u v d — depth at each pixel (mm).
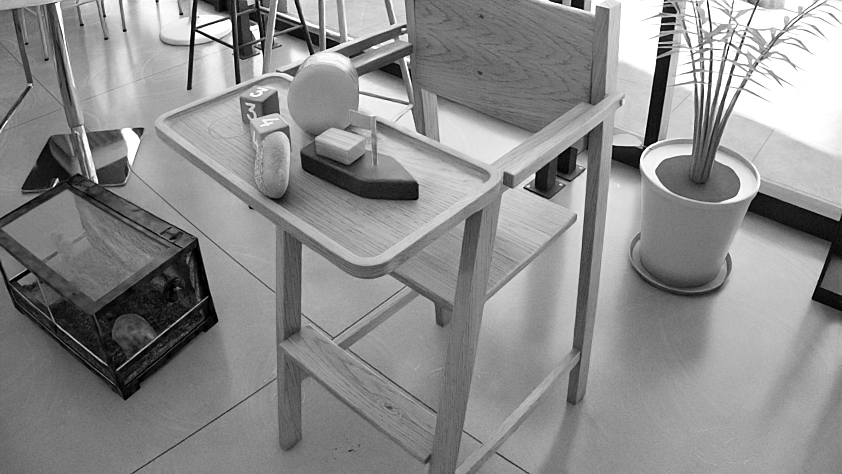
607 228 1928
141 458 1178
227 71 2957
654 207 1626
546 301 1653
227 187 760
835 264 1699
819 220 1819
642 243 1745
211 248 1828
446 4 1127
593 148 1031
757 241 1840
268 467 1192
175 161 2251
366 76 2910
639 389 1377
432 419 992
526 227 1051
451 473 954
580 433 1277
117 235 1607
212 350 1476
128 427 1245
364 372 1081
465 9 1102
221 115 915
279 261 1103
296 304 1146
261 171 700
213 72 2947
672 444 1233
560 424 1301
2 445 1150
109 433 1224
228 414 1307
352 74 833
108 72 2947
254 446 1236
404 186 727
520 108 1088
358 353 1492
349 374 1076
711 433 1248
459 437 933
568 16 972
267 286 1694
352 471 1195
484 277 840
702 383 1377
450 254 991
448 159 812
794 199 1890
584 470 1191
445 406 889
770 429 1237
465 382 890
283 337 1143
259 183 707
